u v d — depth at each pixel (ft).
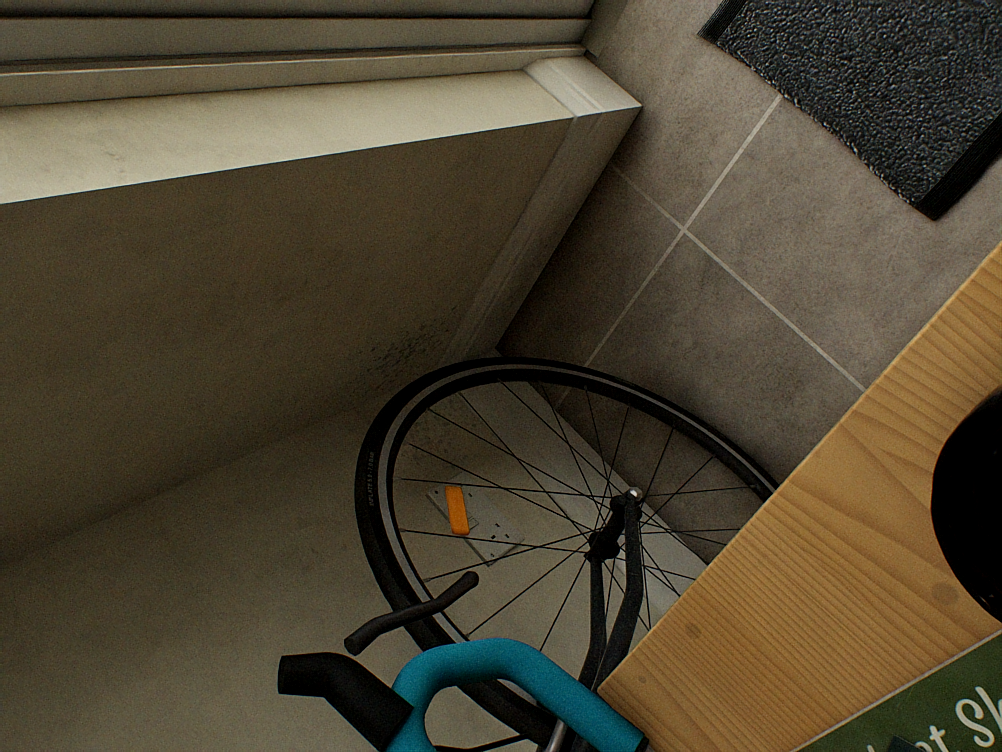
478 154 3.482
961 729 1.492
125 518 3.515
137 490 3.493
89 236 2.305
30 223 2.134
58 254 2.273
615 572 4.500
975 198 3.401
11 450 2.729
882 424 1.431
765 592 1.673
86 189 2.189
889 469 1.447
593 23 4.162
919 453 1.408
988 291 1.272
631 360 4.642
